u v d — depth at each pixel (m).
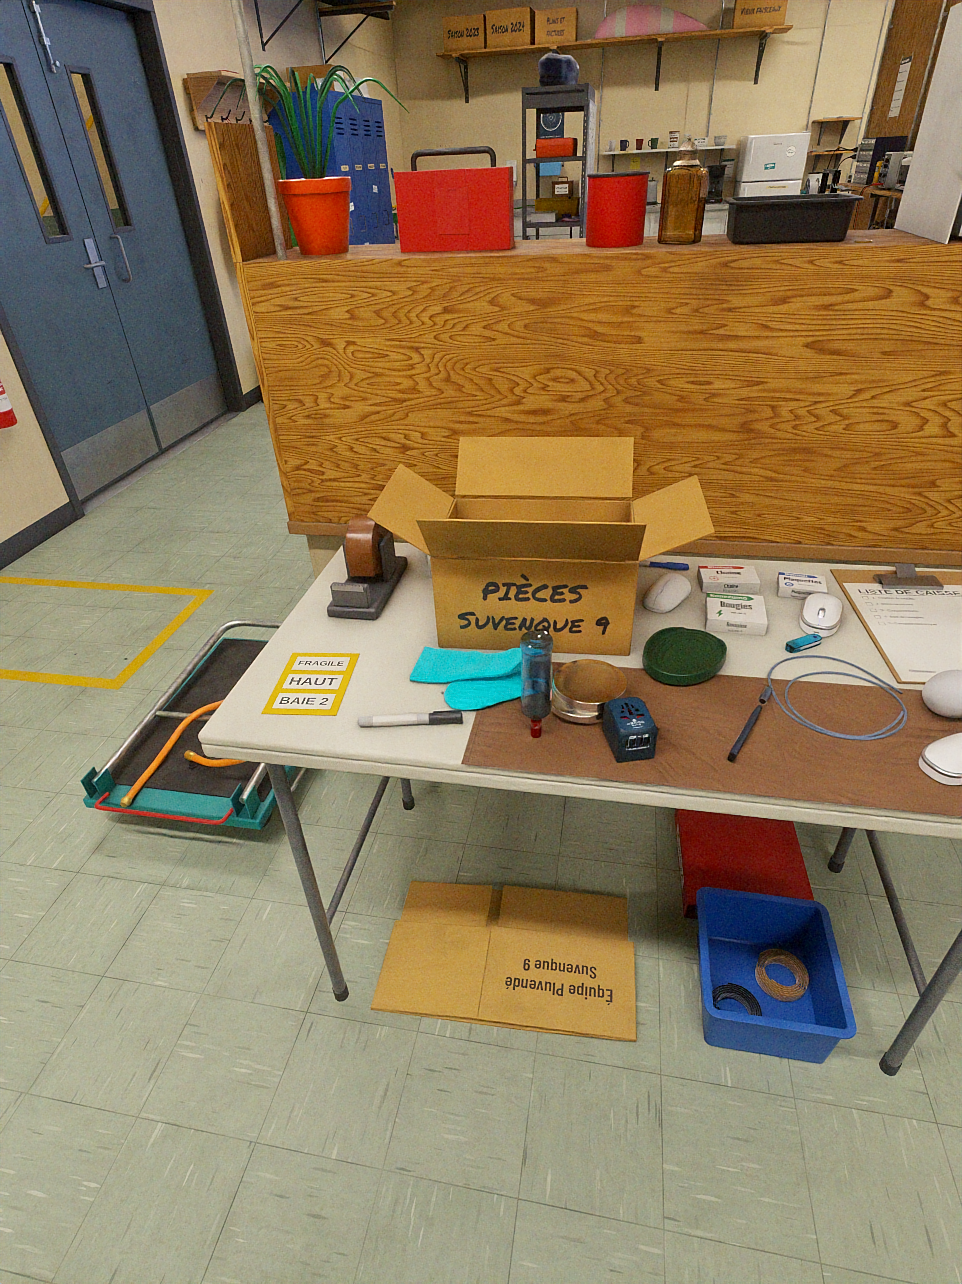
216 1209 1.131
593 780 0.871
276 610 2.660
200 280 4.412
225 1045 1.343
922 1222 1.080
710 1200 1.114
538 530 0.912
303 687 1.037
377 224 5.720
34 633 2.597
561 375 1.251
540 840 1.713
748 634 1.104
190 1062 1.320
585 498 1.376
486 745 0.919
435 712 0.957
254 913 1.579
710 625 1.111
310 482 1.469
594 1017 1.334
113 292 3.702
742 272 1.111
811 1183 1.126
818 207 1.094
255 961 1.483
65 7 3.265
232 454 4.149
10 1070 1.321
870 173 3.966
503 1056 1.305
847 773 0.852
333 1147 1.196
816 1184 1.125
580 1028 1.319
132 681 2.324
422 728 0.954
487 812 1.794
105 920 1.580
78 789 1.923
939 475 1.229
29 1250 1.098
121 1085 1.291
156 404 4.108
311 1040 1.344
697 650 1.059
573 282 1.163
